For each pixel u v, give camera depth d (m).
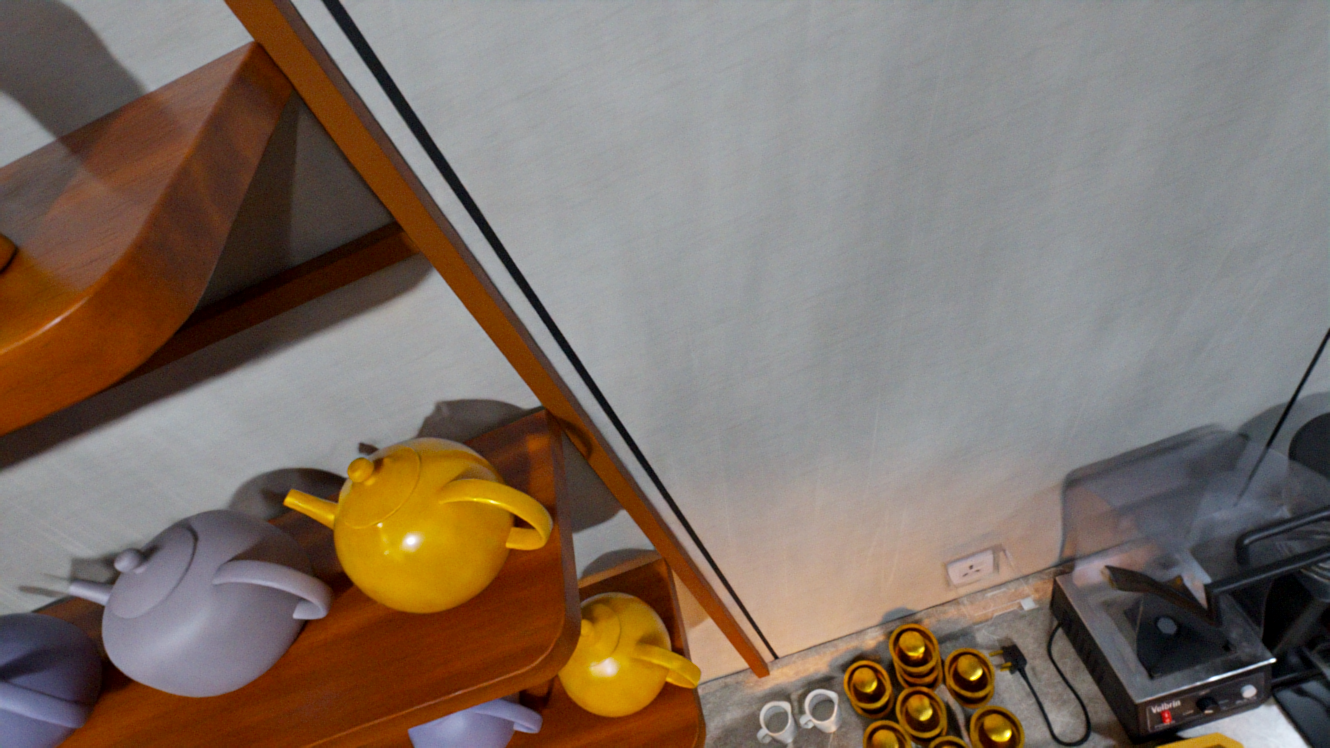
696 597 1.116
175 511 0.785
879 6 0.531
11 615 0.667
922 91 0.589
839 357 0.812
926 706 1.318
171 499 0.770
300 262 0.593
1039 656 1.434
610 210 0.614
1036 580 1.370
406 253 0.574
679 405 0.819
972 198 0.681
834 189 0.643
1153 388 0.986
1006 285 0.778
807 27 0.532
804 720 1.443
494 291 0.636
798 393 0.845
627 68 0.529
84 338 0.273
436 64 0.501
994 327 0.826
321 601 0.591
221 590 0.575
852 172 0.633
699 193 0.619
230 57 0.431
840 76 0.566
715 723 1.571
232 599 0.578
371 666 0.609
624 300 0.690
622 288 0.679
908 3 0.534
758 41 0.533
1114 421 1.030
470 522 0.552
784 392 0.838
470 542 0.552
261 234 0.569
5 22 0.436
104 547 0.806
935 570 1.287
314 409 0.715
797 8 0.521
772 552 1.119
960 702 1.394
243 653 0.590
